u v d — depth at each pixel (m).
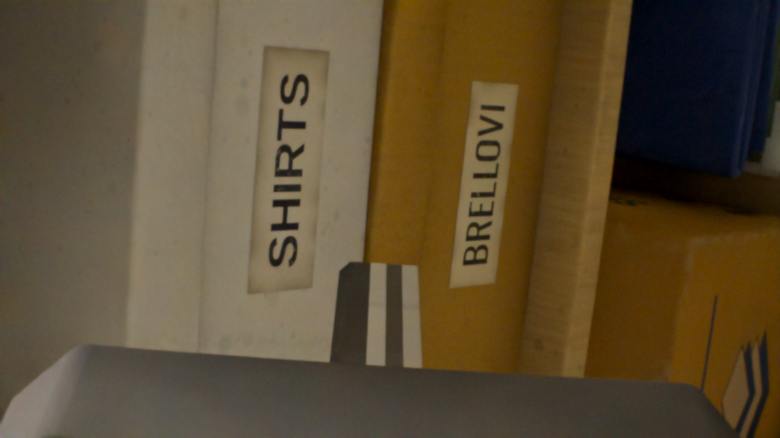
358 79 0.464
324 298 0.470
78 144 0.417
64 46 0.421
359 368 0.171
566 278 0.554
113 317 0.406
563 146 0.551
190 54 0.400
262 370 0.169
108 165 0.404
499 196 0.538
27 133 0.442
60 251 0.429
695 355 0.715
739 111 0.767
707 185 0.893
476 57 0.509
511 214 0.547
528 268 0.565
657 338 0.704
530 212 0.557
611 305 0.726
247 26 0.421
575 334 0.558
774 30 0.758
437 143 0.502
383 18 0.469
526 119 0.542
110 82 0.401
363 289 0.221
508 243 0.550
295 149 0.446
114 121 0.400
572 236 0.550
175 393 0.162
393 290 0.222
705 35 0.777
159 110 0.394
